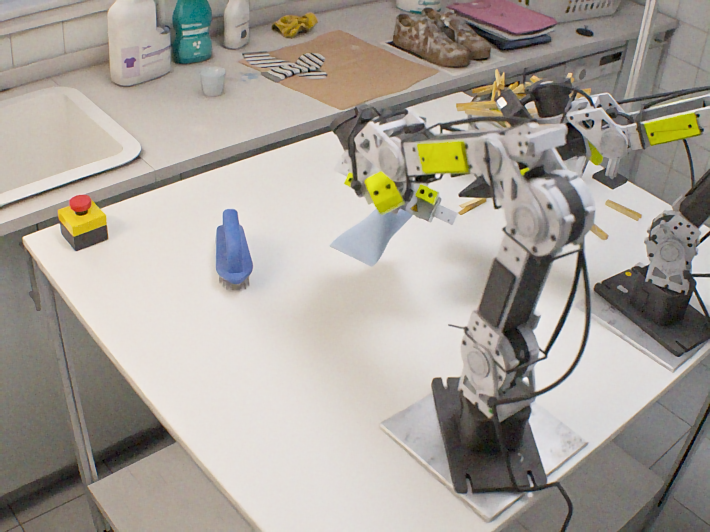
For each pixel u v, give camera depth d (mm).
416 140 1050
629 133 1211
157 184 1760
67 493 2052
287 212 1558
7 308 1642
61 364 1588
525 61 2372
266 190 1616
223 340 1255
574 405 1195
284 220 1535
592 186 1739
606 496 1907
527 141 856
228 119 1894
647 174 3298
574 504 1884
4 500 1978
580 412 1184
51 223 1619
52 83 2010
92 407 1956
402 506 1025
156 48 2010
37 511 1990
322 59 2222
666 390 1250
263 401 1158
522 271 931
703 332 1327
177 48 2115
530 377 1066
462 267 1459
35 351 1750
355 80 2127
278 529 981
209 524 1766
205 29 2119
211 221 1515
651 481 1951
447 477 1059
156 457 1909
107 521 1784
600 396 1214
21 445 1852
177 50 2118
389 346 1275
